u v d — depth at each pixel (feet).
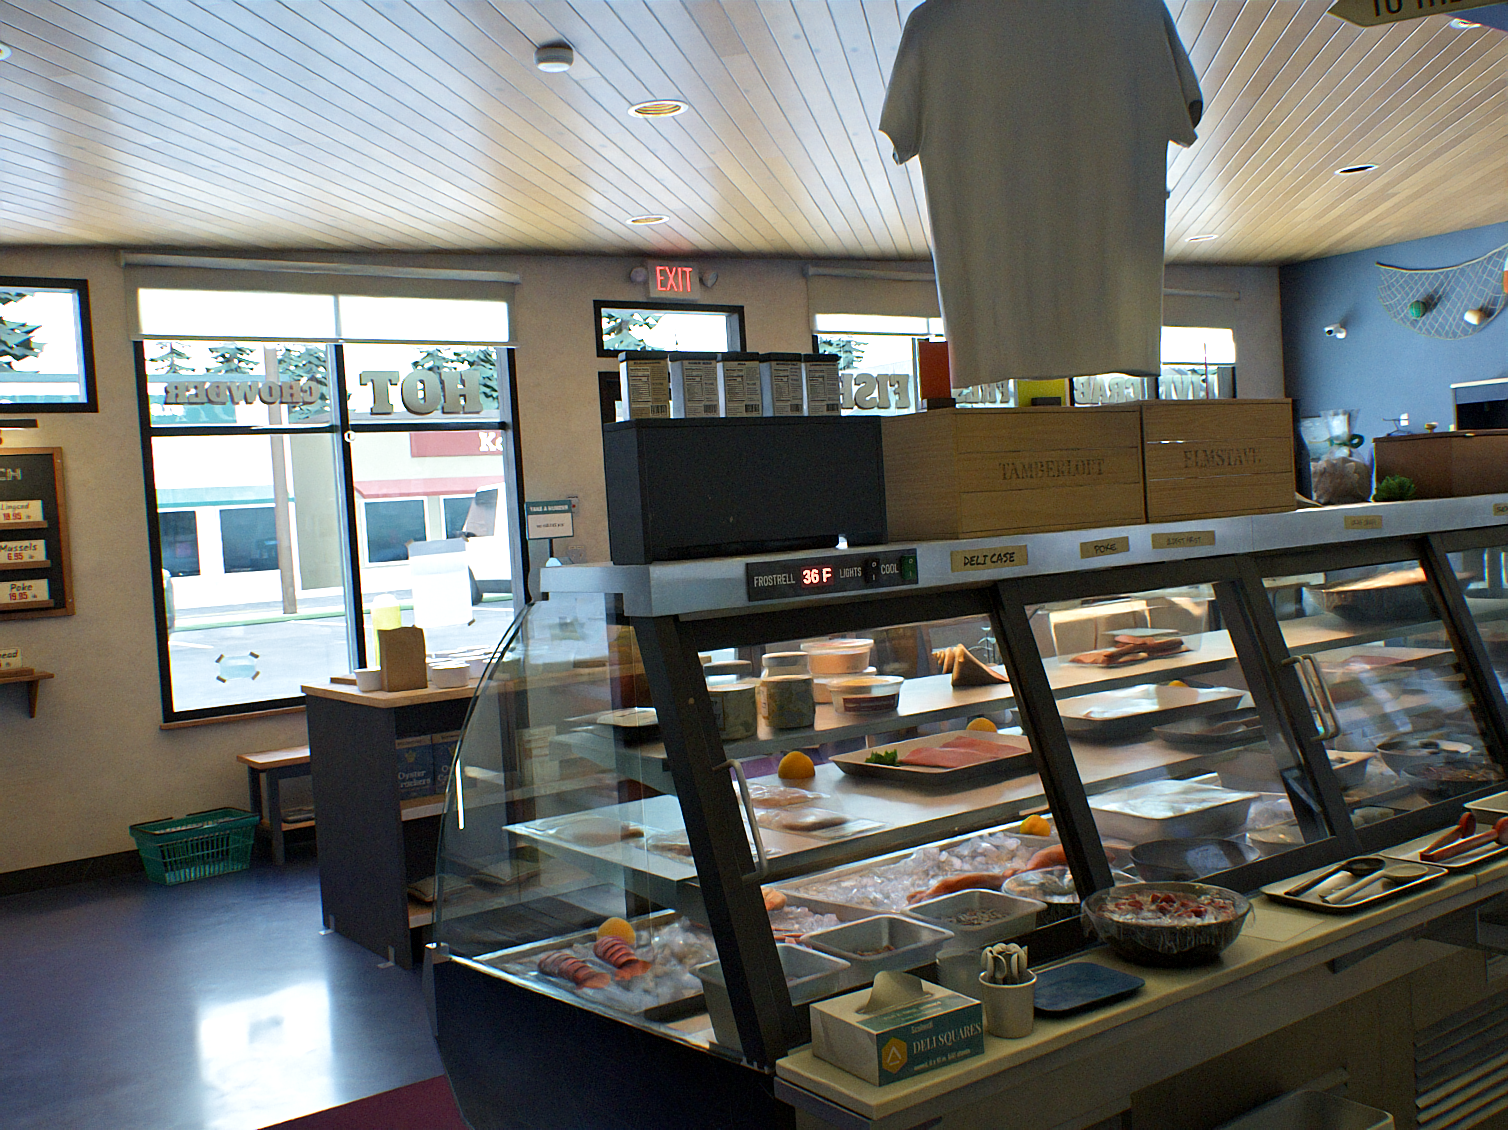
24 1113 11.791
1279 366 36.288
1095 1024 5.801
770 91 15.351
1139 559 7.867
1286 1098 7.420
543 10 12.139
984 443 7.206
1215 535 8.255
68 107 13.566
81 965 15.964
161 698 20.657
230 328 21.208
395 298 22.691
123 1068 12.679
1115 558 7.753
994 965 5.673
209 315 21.035
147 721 20.545
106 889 19.526
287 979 14.969
